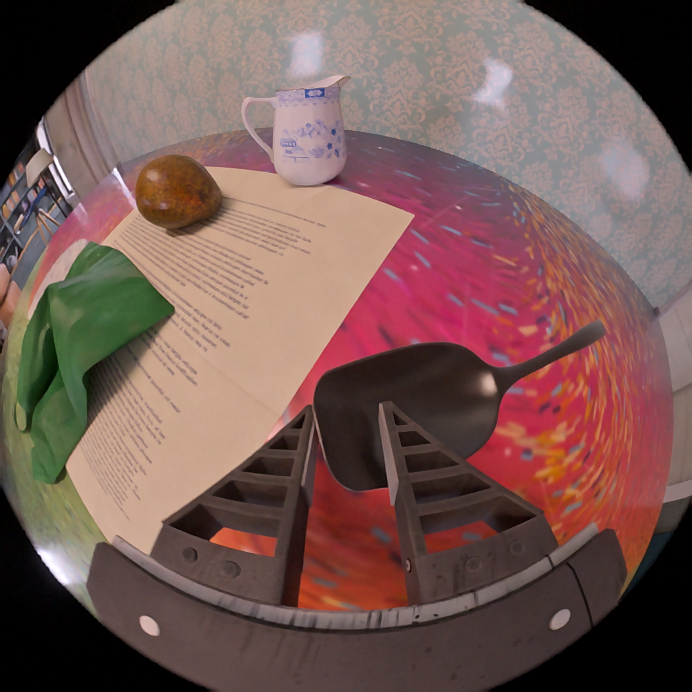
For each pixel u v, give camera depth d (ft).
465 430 0.343
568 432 0.356
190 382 0.377
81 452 0.256
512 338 0.451
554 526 0.258
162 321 0.426
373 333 0.438
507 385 0.368
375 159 0.769
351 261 0.509
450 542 0.277
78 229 0.687
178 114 0.853
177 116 0.869
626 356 0.456
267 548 0.265
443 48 0.356
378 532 0.291
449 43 0.314
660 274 0.468
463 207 0.654
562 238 0.687
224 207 0.600
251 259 0.503
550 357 0.389
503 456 0.345
